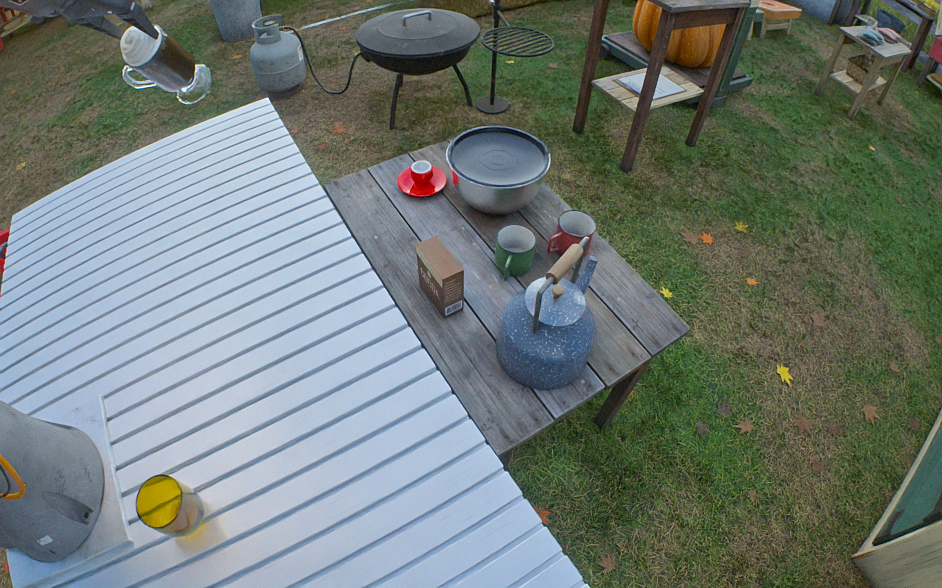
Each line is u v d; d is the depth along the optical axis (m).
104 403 0.698
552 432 1.446
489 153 1.166
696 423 1.461
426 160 1.334
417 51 1.990
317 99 2.572
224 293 0.853
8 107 2.858
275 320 0.817
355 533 0.611
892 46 2.541
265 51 2.322
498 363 0.955
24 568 0.497
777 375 1.570
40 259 0.898
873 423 1.435
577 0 3.687
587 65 2.088
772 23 3.910
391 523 0.623
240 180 1.046
